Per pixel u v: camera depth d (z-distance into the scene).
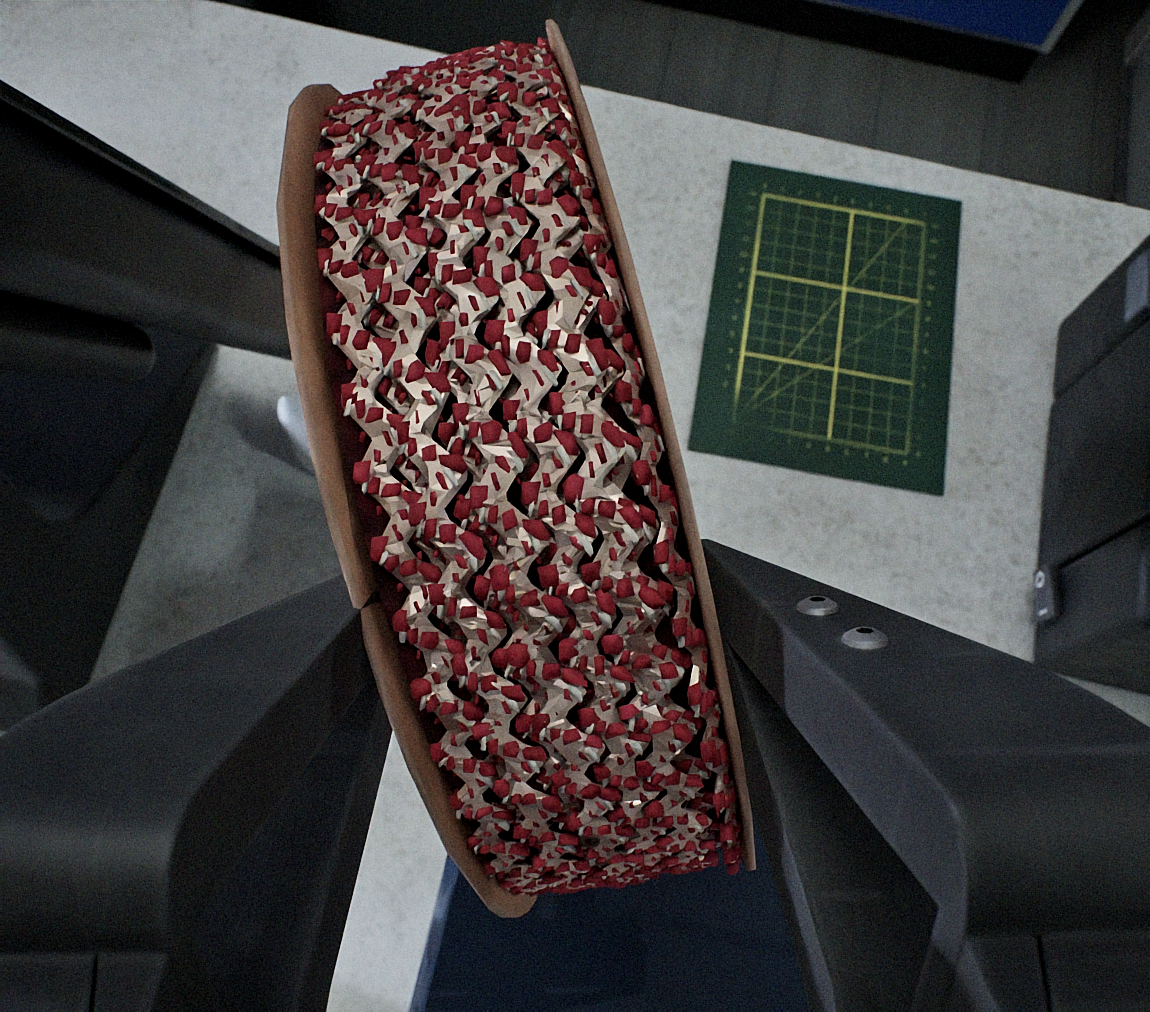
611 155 0.586
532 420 0.114
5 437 0.455
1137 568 0.424
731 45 1.757
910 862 0.079
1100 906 0.071
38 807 0.072
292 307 0.118
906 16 1.635
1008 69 1.741
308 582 0.498
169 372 0.499
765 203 0.578
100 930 0.070
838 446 0.533
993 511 0.529
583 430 0.112
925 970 0.078
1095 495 0.473
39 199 0.181
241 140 0.575
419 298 0.117
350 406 0.119
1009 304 0.569
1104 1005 0.067
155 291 0.233
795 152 0.593
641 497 0.119
